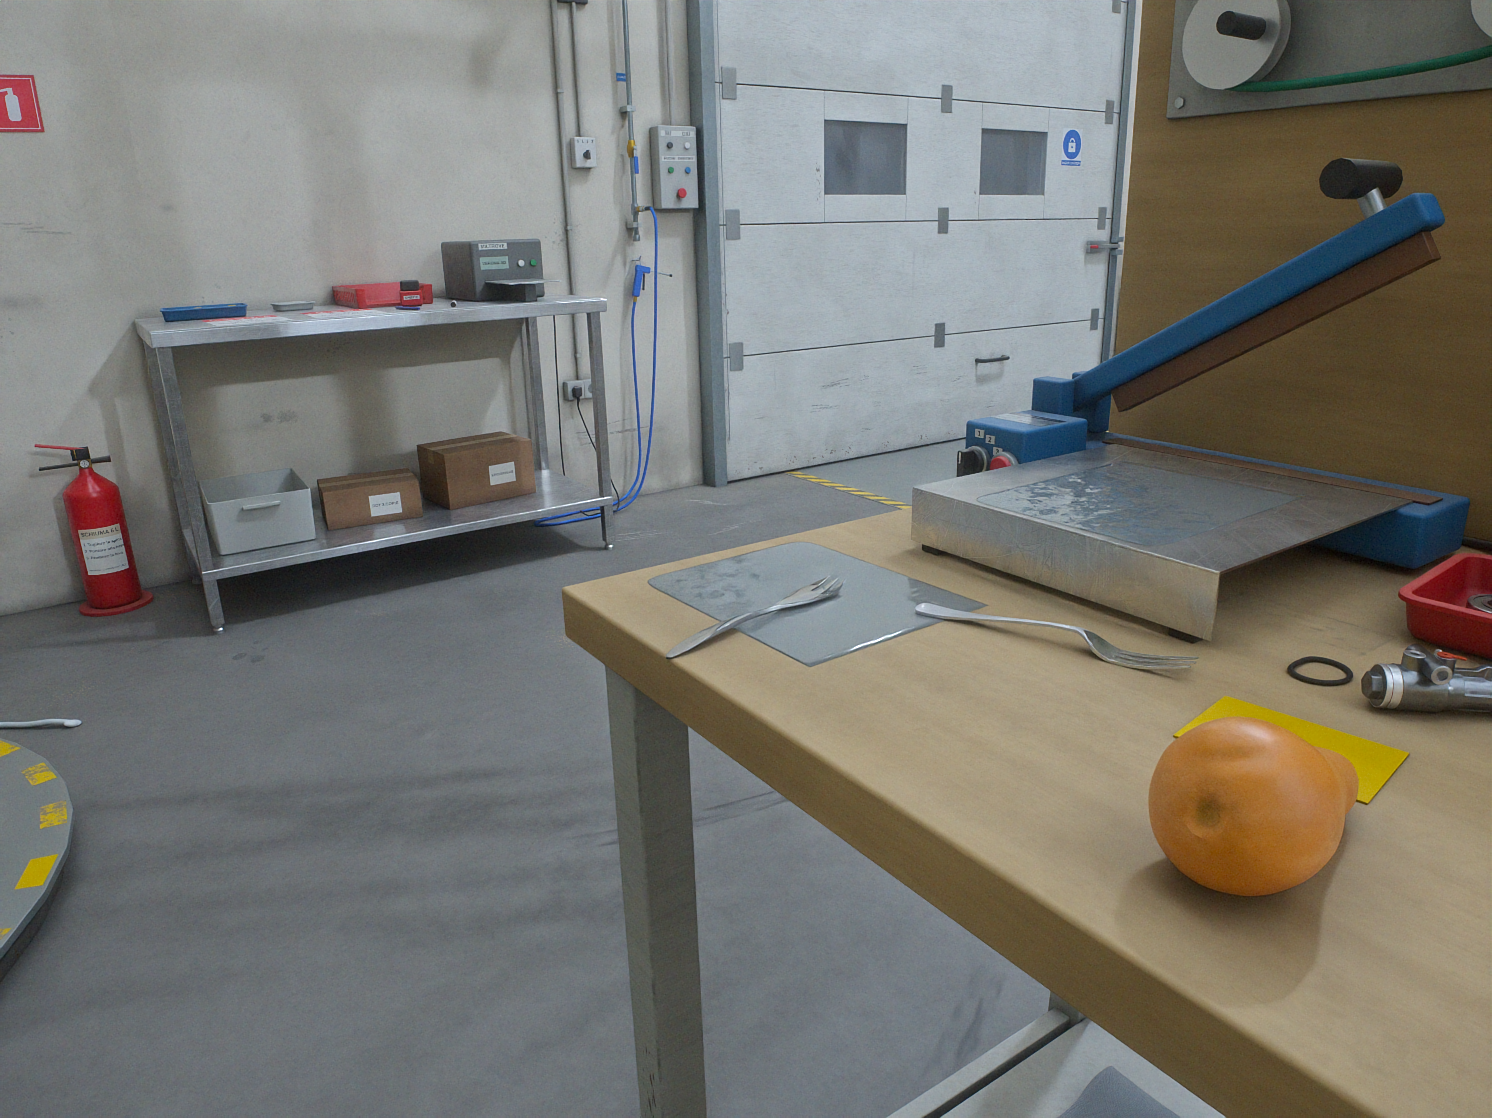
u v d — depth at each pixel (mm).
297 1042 1424
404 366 3676
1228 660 577
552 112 3747
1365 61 770
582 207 3909
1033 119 5049
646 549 3635
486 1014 1473
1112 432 1047
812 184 4393
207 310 2998
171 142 3087
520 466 3601
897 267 4784
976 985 1505
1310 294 749
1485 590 649
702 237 4171
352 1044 1419
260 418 3441
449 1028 1447
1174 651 591
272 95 3213
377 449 3696
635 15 3831
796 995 1497
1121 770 465
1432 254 675
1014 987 1498
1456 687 496
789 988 1512
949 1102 1095
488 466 3519
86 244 3028
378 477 3404
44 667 2738
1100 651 584
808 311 4552
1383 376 813
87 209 3007
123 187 3046
